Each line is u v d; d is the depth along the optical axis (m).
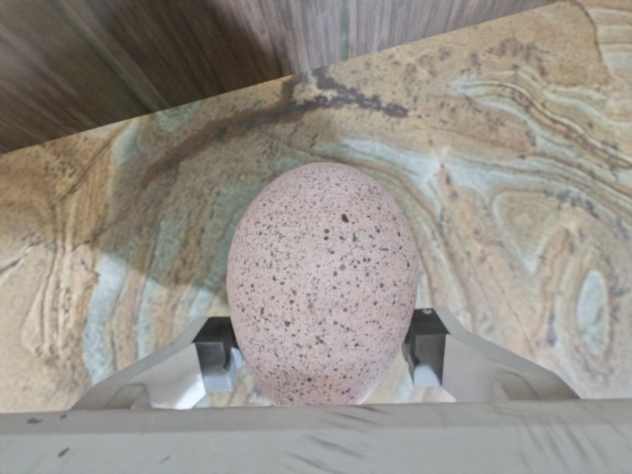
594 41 0.149
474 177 0.135
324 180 0.079
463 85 0.148
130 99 0.149
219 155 0.149
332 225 0.071
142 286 0.134
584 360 0.111
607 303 0.116
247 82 0.157
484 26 0.157
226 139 0.152
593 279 0.118
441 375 0.087
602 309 0.115
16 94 0.133
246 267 0.076
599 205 0.126
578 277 0.119
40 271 0.140
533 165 0.134
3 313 0.136
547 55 0.149
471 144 0.139
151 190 0.147
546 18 0.155
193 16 0.121
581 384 0.109
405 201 0.134
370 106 0.150
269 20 0.130
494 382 0.065
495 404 0.051
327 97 0.153
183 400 0.085
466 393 0.080
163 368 0.079
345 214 0.073
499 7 0.152
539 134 0.138
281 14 0.129
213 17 0.124
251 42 0.137
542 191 0.130
